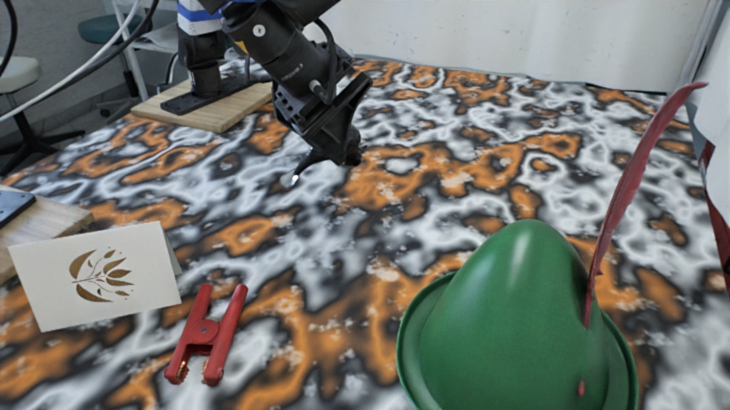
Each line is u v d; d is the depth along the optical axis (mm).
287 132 922
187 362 496
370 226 681
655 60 1014
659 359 493
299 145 879
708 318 535
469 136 895
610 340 509
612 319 537
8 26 2609
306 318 546
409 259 623
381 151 855
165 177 798
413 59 1214
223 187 770
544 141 874
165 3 2243
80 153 870
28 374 492
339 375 485
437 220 689
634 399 445
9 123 2723
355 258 627
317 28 1301
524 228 455
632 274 593
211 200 741
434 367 460
